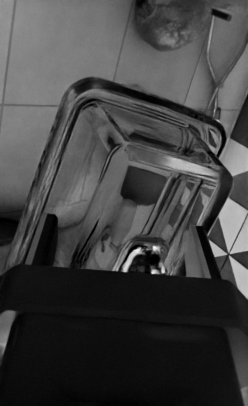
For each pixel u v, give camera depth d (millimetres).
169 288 174
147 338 156
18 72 472
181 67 618
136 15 514
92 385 138
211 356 152
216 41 633
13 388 136
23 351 147
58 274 175
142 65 573
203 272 201
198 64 636
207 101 695
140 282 176
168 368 146
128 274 179
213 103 707
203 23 516
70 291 168
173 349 153
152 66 584
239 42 664
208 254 215
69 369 143
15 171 541
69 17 473
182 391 139
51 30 469
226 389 142
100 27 503
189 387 141
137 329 159
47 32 467
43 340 151
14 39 450
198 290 174
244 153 769
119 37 527
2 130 499
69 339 153
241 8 270
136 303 166
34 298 164
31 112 509
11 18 436
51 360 145
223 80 666
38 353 147
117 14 508
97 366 145
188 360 150
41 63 483
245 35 664
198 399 138
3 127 498
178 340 156
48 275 174
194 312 165
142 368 145
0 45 444
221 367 148
